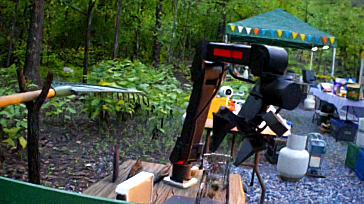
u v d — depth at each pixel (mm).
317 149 3344
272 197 2756
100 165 3202
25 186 475
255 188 2952
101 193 963
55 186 2550
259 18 9582
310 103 9017
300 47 11711
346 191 2944
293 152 3127
